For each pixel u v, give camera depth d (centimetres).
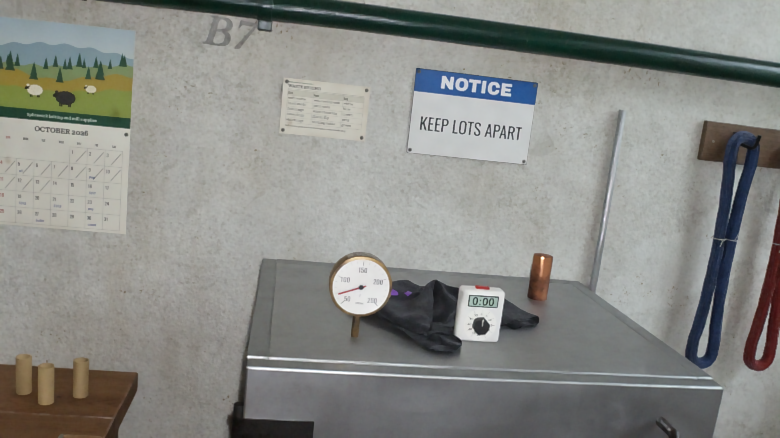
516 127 165.9
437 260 170.1
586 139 169.3
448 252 170.1
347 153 161.9
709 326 178.8
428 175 165.6
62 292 159.1
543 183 170.0
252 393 93.1
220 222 161.0
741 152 173.4
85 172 154.2
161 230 159.5
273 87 156.7
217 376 168.2
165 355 165.4
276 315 112.9
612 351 113.7
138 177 156.4
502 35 151.6
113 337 162.8
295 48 155.7
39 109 150.2
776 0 169.1
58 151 152.5
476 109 163.7
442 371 98.1
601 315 133.5
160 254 160.5
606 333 122.8
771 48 171.4
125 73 151.3
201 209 159.8
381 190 164.8
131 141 154.7
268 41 154.6
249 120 157.4
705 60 159.3
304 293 126.3
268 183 160.8
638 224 175.7
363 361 98.1
